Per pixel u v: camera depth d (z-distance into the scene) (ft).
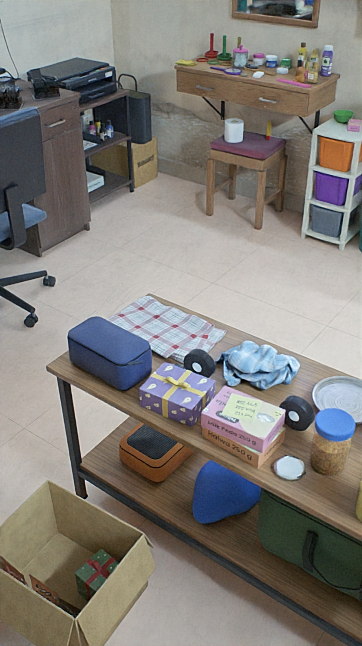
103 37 12.770
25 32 11.232
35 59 11.605
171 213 12.277
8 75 10.848
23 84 10.690
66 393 5.852
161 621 5.658
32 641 5.081
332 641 5.496
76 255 10.992
